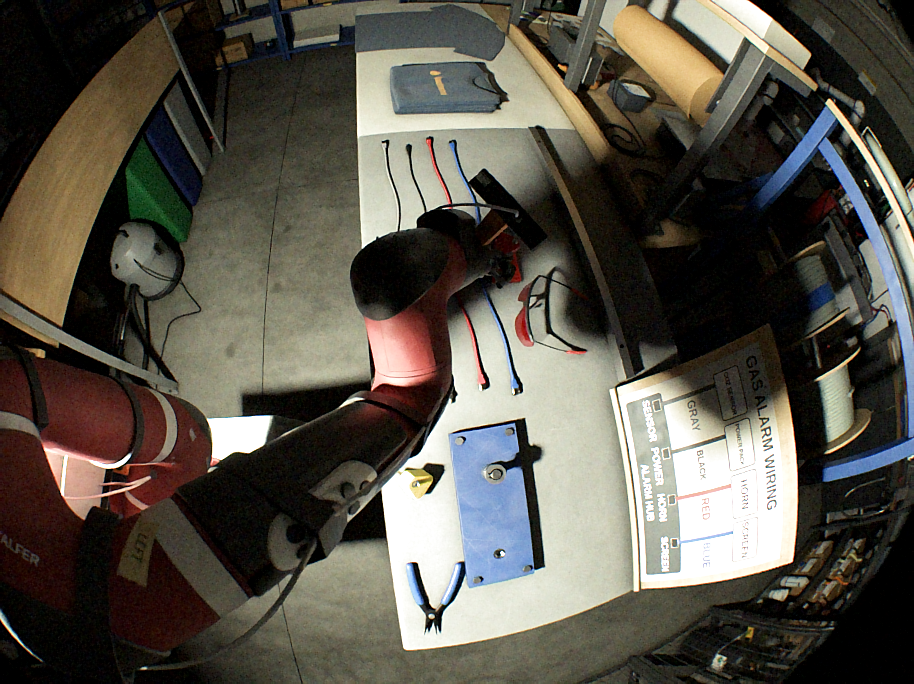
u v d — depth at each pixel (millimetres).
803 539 647
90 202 962
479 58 1176
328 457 219
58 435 162
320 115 2387
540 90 1072
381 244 326
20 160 1293
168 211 1657
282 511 170
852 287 644
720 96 483
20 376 121
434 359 333
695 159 520
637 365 618
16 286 581
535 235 408
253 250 1827
